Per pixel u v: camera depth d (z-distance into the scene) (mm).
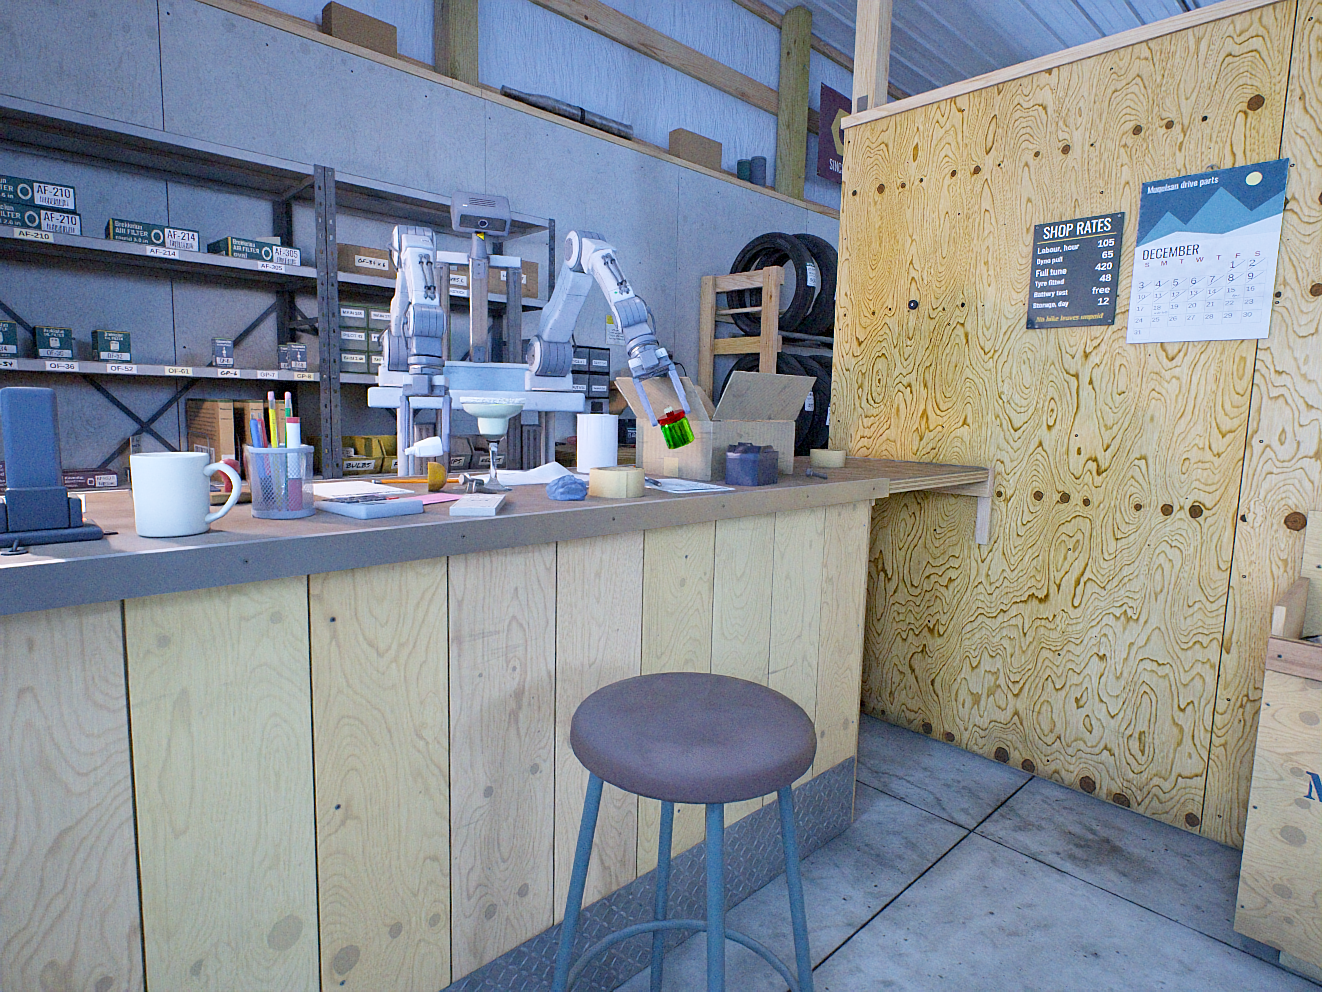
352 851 1006
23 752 753
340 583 958
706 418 1650
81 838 794
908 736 2503
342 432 2971
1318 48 1682
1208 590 1895
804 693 1736
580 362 3621
